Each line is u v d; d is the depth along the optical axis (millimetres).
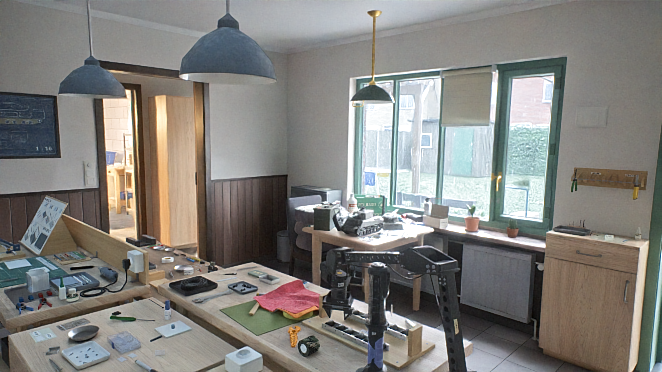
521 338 3412
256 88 4977
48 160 3600
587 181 3109
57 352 1506
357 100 3522
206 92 4523
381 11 3535
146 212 5903
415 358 1385
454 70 3818
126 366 1422
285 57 5234
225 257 4893
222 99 4679
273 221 5338
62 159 3669
